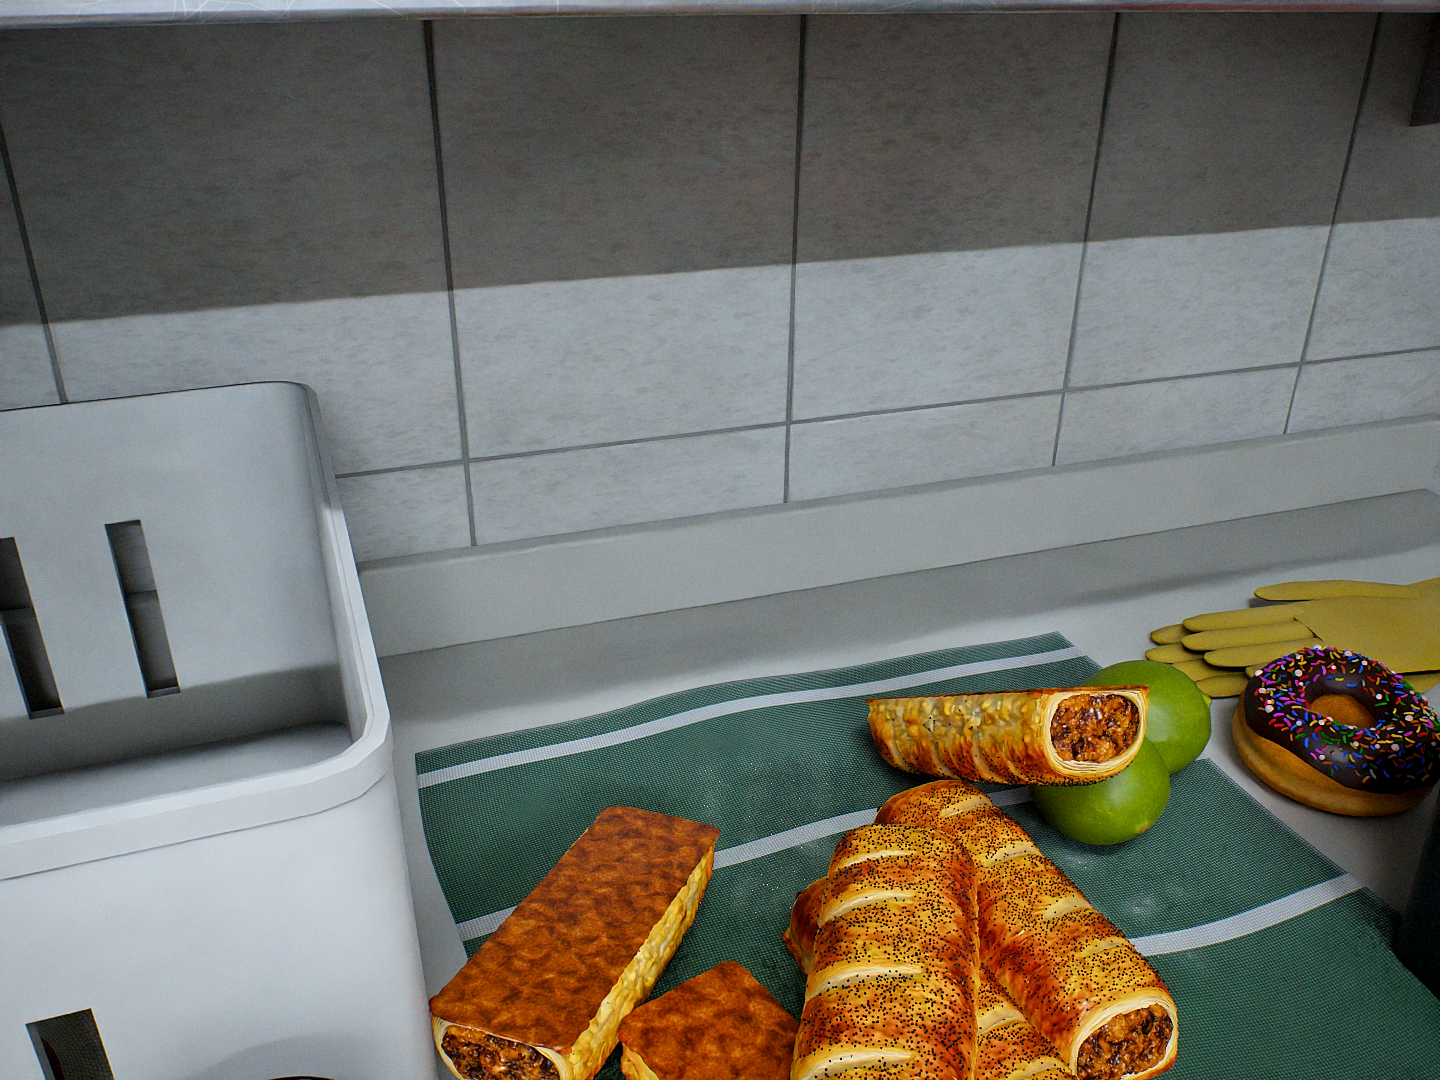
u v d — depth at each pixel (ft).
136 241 1.989
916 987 1.308
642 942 1.498
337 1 0.882
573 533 2.458
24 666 2.169
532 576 2.426
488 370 2.280
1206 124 2.553
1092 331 2.688
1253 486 2.963
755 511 2.559
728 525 2.523
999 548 2.786
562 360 2.319
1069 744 1.632
